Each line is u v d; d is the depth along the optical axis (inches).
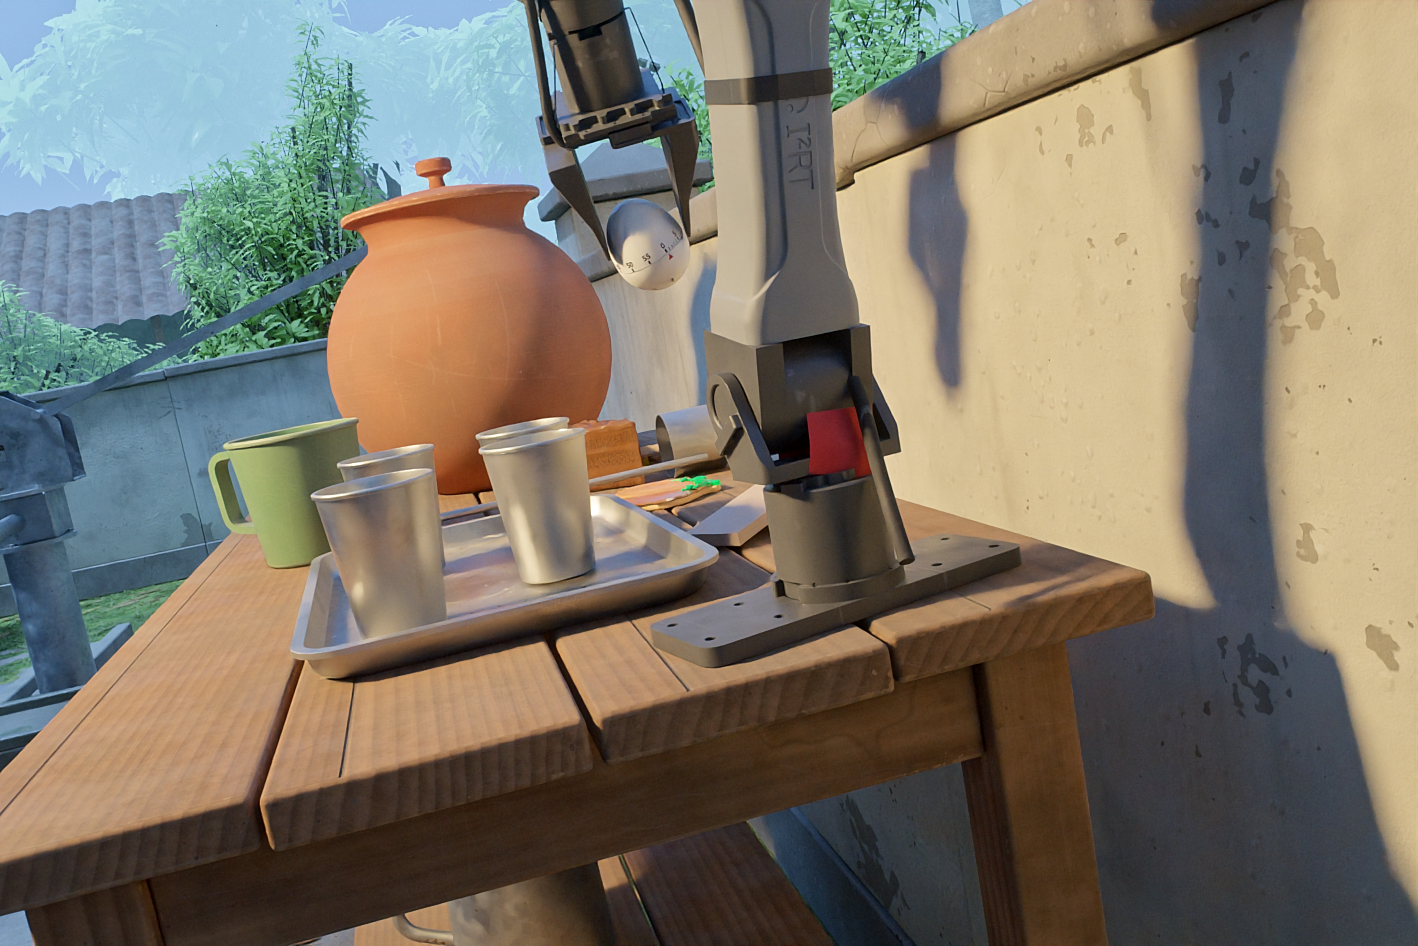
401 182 808.60
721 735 20.81
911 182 37.08
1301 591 23.77
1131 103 25.80
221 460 43.43
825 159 22.28
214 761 21.55
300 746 21.47
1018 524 34.86
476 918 42.24
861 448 23.41
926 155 35.71
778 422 23.21
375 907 22.14
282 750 21.43
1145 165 25.78
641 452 49.73
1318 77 20.69
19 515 121.84
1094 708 32.76
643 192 102.26
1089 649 32.36
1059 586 22.79
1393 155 19.51
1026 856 24.53
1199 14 22.44
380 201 297.08
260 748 21.85
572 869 42.81
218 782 20.36
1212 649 27.01
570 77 31.52
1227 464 25.18
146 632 34.65
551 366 49.55
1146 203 26.01
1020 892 24.61
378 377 48.93
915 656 21.82
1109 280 27.94
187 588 41.09
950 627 21.92
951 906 47.12
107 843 19.04
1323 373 22.00
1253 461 24.36
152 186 775.58
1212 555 26.31
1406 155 19.27
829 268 22.85
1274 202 22.31
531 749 20.07
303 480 40.38
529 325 48.94
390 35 713.78
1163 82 24.65
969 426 36.66
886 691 21.39
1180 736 28.98
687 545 29.15
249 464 40.37
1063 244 29.52
